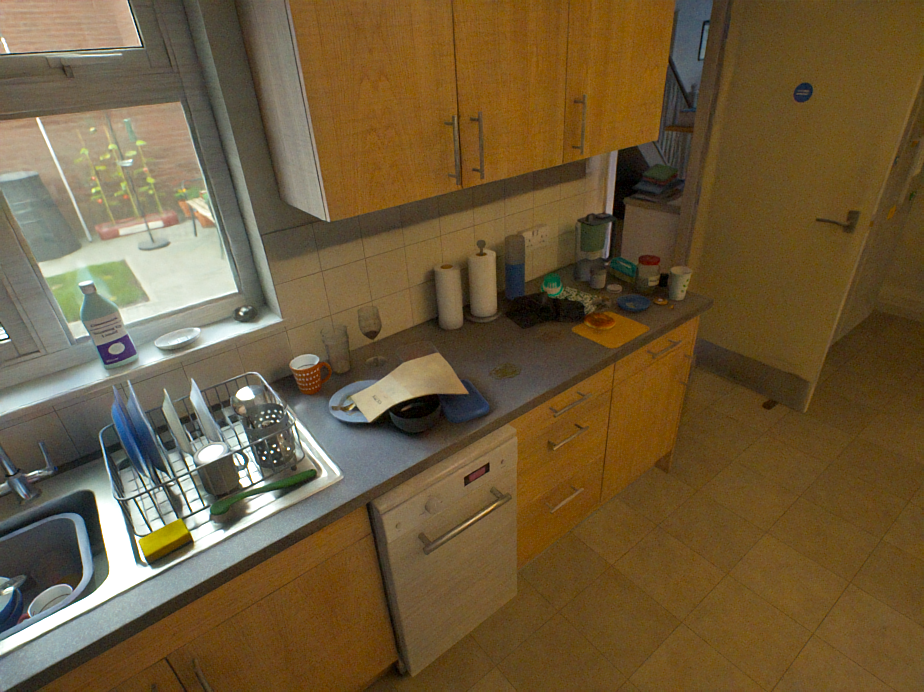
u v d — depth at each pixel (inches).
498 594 68.96
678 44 258.85
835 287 94.68
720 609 72.95
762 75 92.78
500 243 79.78
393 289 70.82
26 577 44.73
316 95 43.55
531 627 72.44
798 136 91.40
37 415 50.69
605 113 65.38
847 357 124.75
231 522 45.62
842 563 77.89
